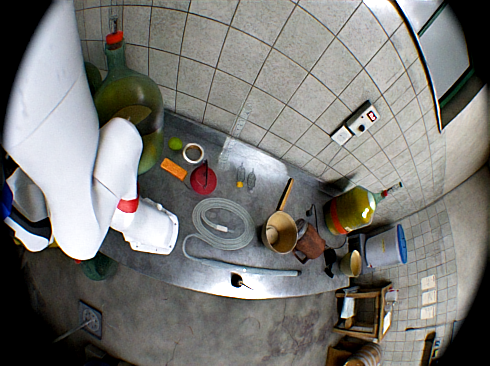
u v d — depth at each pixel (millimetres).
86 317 385
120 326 556
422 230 961
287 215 612
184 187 570
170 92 526
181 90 519
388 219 1379
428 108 302
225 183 662
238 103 556
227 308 1070
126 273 816
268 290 529
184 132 676
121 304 665
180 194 550
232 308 1087
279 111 560
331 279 680
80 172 83
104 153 153
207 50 390
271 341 1030
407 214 1224
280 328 1134
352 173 787
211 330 912
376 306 944
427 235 865
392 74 301
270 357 927
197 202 570
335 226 764
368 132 534
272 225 661
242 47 379
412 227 1127
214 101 557
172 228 469
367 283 1489
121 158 181
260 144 725
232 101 551
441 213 730
